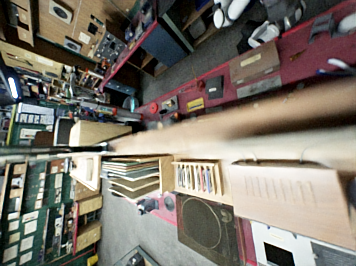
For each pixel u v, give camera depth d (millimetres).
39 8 1767
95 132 889
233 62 740
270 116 121
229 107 802
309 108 103
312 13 1145
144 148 267
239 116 140
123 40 2022
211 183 525
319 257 451
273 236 542
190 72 2104
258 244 576
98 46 2061
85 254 4198
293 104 110
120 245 3224
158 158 646
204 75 957
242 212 386
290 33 624
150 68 2663
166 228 2162
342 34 503
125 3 1771
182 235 1918
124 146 335
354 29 479
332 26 492
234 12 577
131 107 2962
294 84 597
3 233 3040
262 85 687
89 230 3937
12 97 3228
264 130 123
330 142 53
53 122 3971
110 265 3515
